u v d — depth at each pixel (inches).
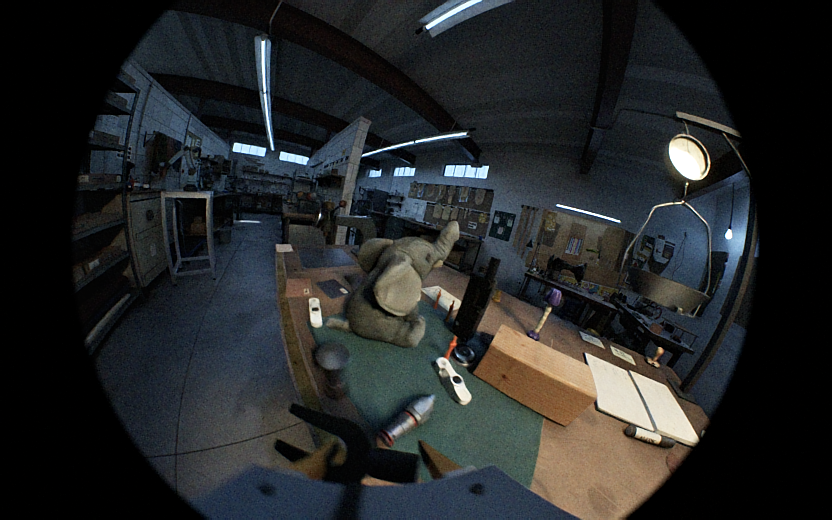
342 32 34.91
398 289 10.50
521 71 41.17
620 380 7.13
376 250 12.72
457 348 12.10
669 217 37.75
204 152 65.31
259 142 171.92
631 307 41.52
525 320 19.23
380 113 105.52
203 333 24.24
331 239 77.88
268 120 89.31
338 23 30.42
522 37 26.43
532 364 7.52
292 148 211.73
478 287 12.89
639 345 25.17
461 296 23.56
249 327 35.41
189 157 28.72
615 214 65.95
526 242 110.21
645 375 6.57
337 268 23.05
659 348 7.36
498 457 4.26
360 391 7.42
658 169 37.19
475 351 12.65
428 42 39.80
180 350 15.90
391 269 9.35
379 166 257.38
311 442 16.53
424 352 11.76
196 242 52.49
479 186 139.63
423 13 26.92
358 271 24.00
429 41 39.23
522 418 6.37
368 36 38.26
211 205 46.51
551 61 30.24
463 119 93.07
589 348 13.11
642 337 25.50
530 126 74.85
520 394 7.56
